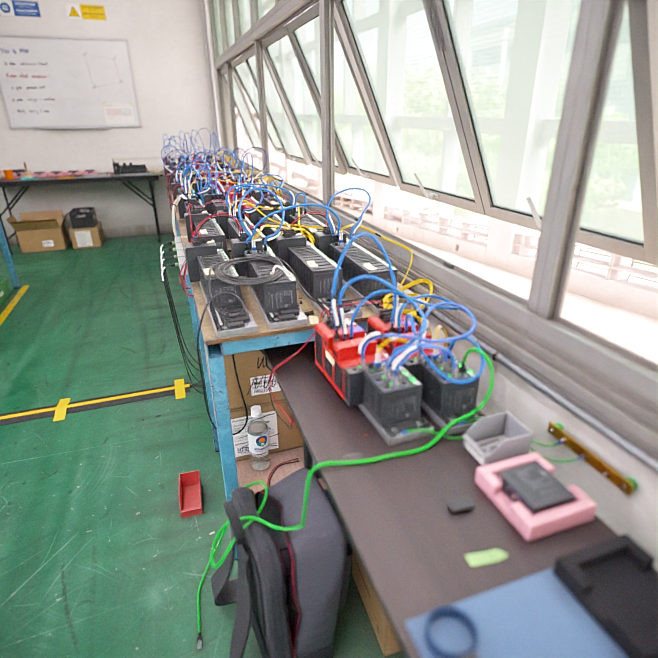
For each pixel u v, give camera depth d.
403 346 1.023
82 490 1.825
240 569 1.123
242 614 1.135
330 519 1.116
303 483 1.221
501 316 1.111
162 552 1.561
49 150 5.135
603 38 0.792
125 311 3.506
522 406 1.036
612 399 0.831
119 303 3.659
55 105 4.988
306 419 1.059
